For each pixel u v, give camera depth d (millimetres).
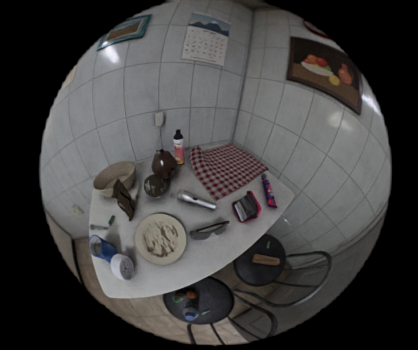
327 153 383
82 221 400
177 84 474
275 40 260
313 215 513
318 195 474
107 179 409
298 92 399
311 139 450
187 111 626
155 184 375
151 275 190
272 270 401
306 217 564
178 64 387
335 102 231
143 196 424
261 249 521
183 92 528
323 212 443
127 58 193
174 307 190
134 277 158
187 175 571
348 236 215
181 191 431
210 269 250
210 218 402
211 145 868
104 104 281
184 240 304
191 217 394
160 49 261
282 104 524
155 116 504
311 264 456
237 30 291
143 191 444
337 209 345
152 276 188
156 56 285
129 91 341
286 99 486
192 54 370
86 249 332
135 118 458
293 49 222
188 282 203
